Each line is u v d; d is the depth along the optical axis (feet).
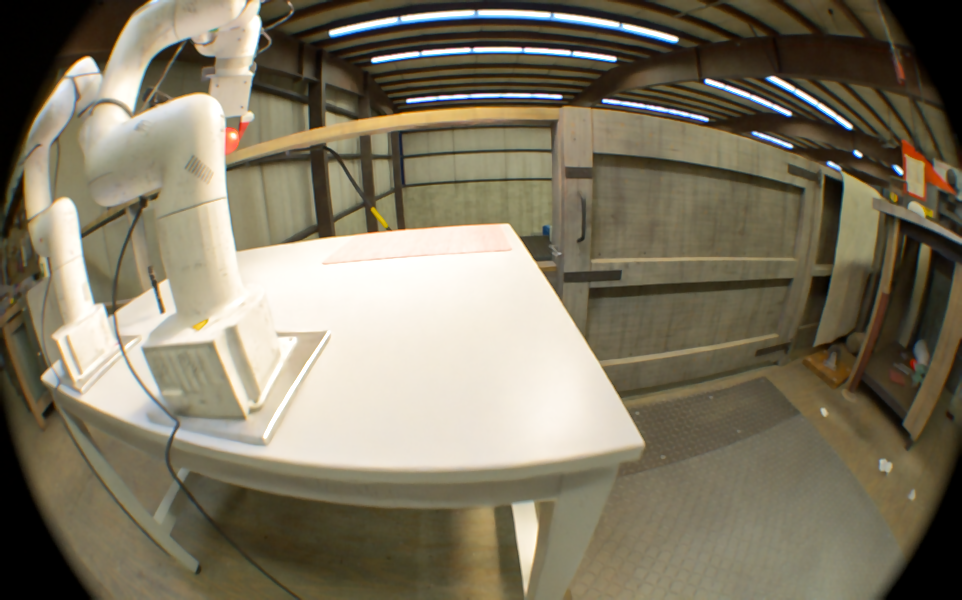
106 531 1.145
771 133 38.909
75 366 0.664
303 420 0.808
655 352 4.135
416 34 17.714
